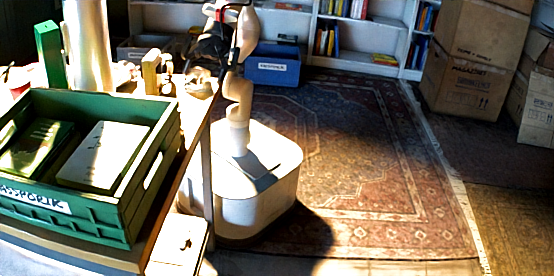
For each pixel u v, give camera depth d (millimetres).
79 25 651
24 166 568
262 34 3200
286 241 1541
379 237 1590
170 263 1165
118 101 715
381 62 3002
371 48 3174
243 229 1421
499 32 2153
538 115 2295
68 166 569
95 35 683
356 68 3042
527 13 2030
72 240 544
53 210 509
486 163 2123
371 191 1841
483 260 1481
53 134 655
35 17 2740
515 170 2085
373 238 1583
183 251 1212
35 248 625
